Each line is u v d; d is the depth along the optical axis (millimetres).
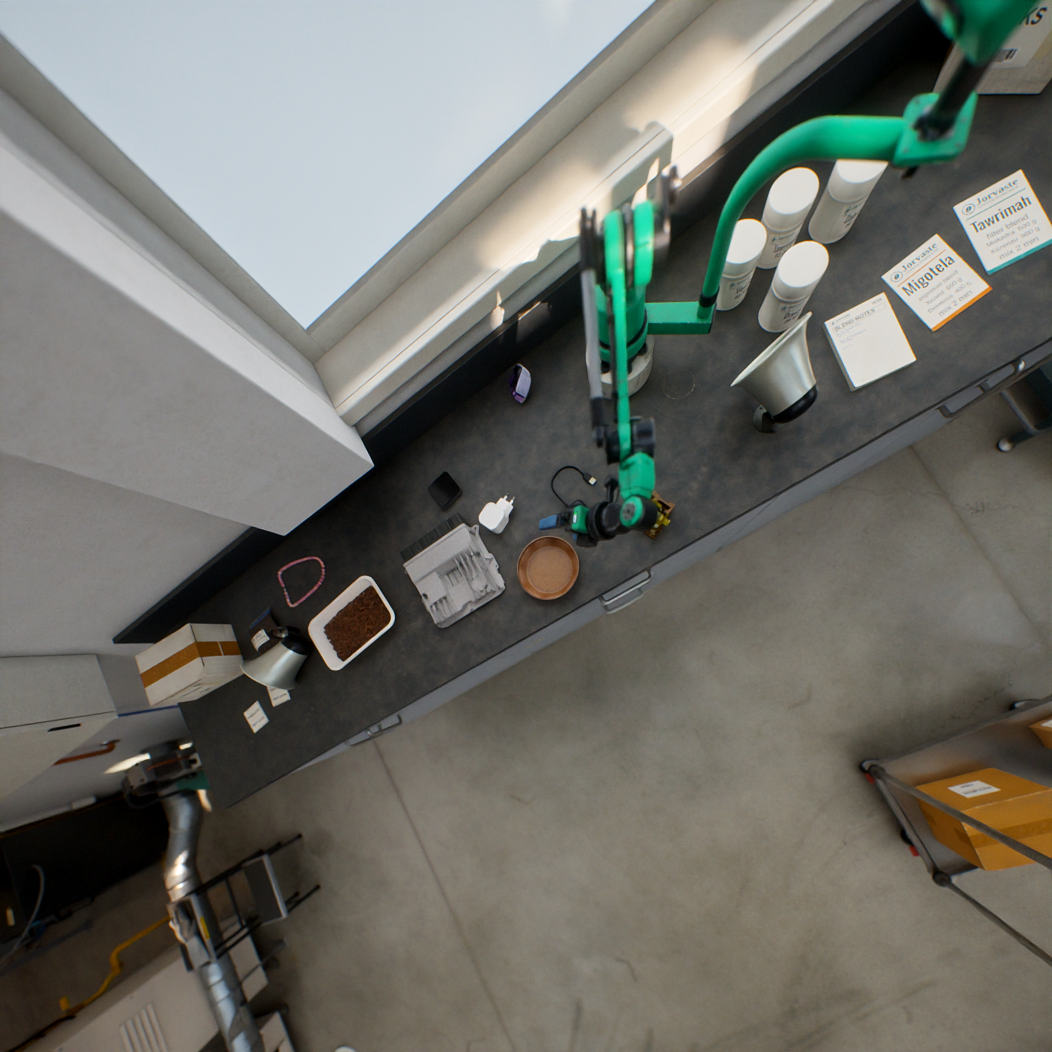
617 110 527
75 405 397
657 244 340
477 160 536
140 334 371
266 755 904
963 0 232
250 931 1758
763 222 573
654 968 1558
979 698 1277
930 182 566
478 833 1750
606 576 695
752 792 1457
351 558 836
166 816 2265
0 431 386
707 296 529
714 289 518
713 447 647
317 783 1980
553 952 1666
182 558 796
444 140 501
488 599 746
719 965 1494
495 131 517
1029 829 1005
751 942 1464
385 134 471
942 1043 1315
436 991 1816
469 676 1118
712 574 1484
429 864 1817
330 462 630
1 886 1706
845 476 1140
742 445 635
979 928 1285
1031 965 1251
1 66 321
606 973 1608
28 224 286
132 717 1386
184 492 550
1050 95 531
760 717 1447
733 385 562
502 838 1721
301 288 571
